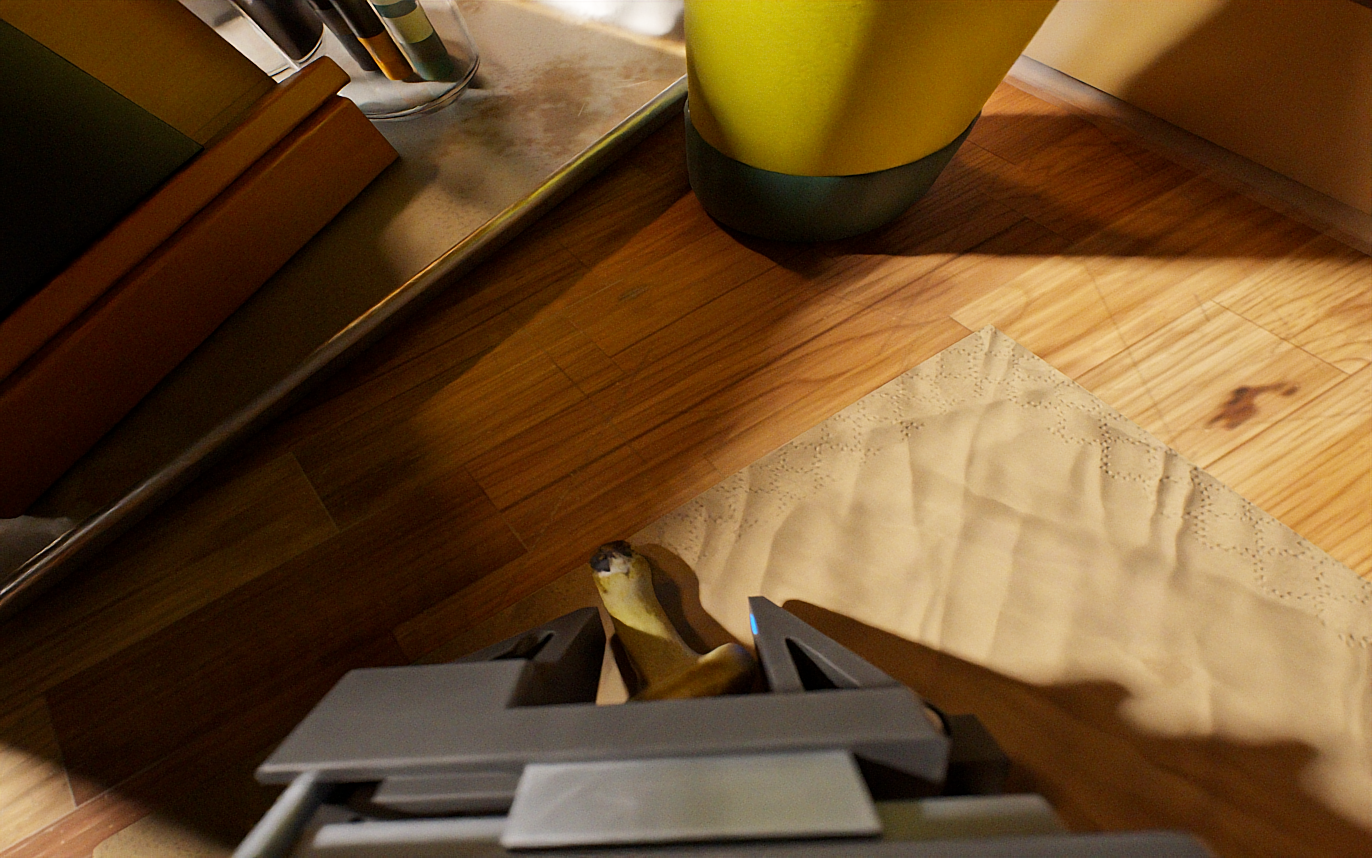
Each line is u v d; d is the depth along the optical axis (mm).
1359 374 120
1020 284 140
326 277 167
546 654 80
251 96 177
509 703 59
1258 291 131
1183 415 122
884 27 81
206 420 150
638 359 145
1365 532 108
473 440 142
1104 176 150
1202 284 134
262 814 112
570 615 103
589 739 52
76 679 129
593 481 133
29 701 128
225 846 110
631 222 165
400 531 134
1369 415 117
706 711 54
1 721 127
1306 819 92
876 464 125
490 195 172
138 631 132
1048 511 116
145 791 117
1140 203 145
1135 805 95
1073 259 141
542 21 206
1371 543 107
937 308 140
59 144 126
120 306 137
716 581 119
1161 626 105
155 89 158
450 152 183
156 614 133
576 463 135
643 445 135
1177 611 106
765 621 98
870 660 109
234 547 138
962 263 145
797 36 86
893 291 144
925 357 135
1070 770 98
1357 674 99
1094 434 122
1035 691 104
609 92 185
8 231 126
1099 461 119
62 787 120
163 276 142
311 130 154
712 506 126
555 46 199
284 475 145
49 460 143
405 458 142
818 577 117
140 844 112
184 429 150
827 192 123
